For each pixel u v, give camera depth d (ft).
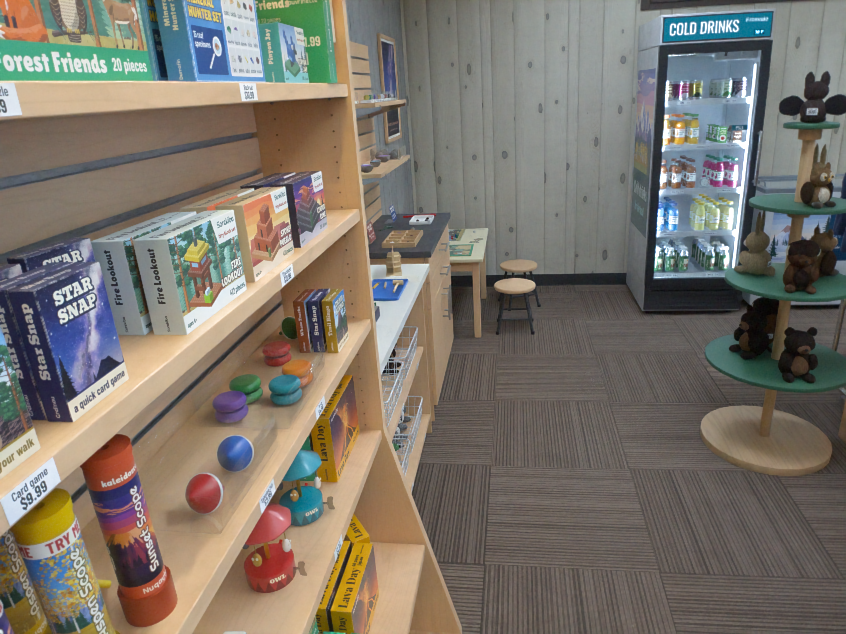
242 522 2.406
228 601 3.251
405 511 5.128
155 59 2.158
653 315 13.851
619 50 14.115
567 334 13.127
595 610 6.191
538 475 8.445
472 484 8.351
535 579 6.649
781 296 7.364
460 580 6.710
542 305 14.950
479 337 13.275
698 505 7.611
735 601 6.156
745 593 6.242
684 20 11.577
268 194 2.799
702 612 6.061
